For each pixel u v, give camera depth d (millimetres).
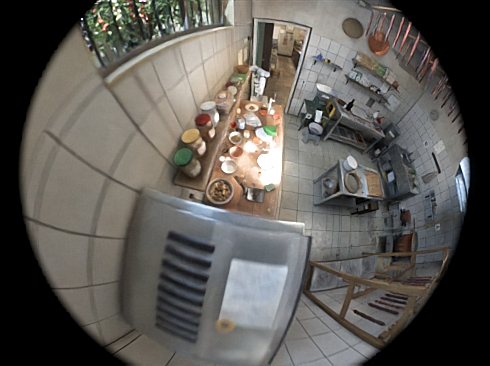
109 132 228
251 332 192
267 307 240
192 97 628
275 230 348
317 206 1928
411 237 760
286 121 2767
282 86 3559
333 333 252
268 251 322
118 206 294
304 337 305
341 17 578
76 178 137
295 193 2033
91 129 164
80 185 150
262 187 1190
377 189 1166
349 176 1296
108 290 152
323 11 629
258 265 303
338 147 2489
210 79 760
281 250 322
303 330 383
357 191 1137
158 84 358
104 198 236
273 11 902
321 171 2213
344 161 1345
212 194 1114
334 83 1794
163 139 496
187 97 582
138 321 149
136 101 292
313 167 2248
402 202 1465
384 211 1778
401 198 1521
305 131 2445
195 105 688
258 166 1285
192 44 421
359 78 1353
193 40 409
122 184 316
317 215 1862
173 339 142
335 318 404
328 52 1291
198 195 1032
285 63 4856
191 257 304
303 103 2440
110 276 191
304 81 2004
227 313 229
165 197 386
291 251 319
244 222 359
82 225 143
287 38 4462
